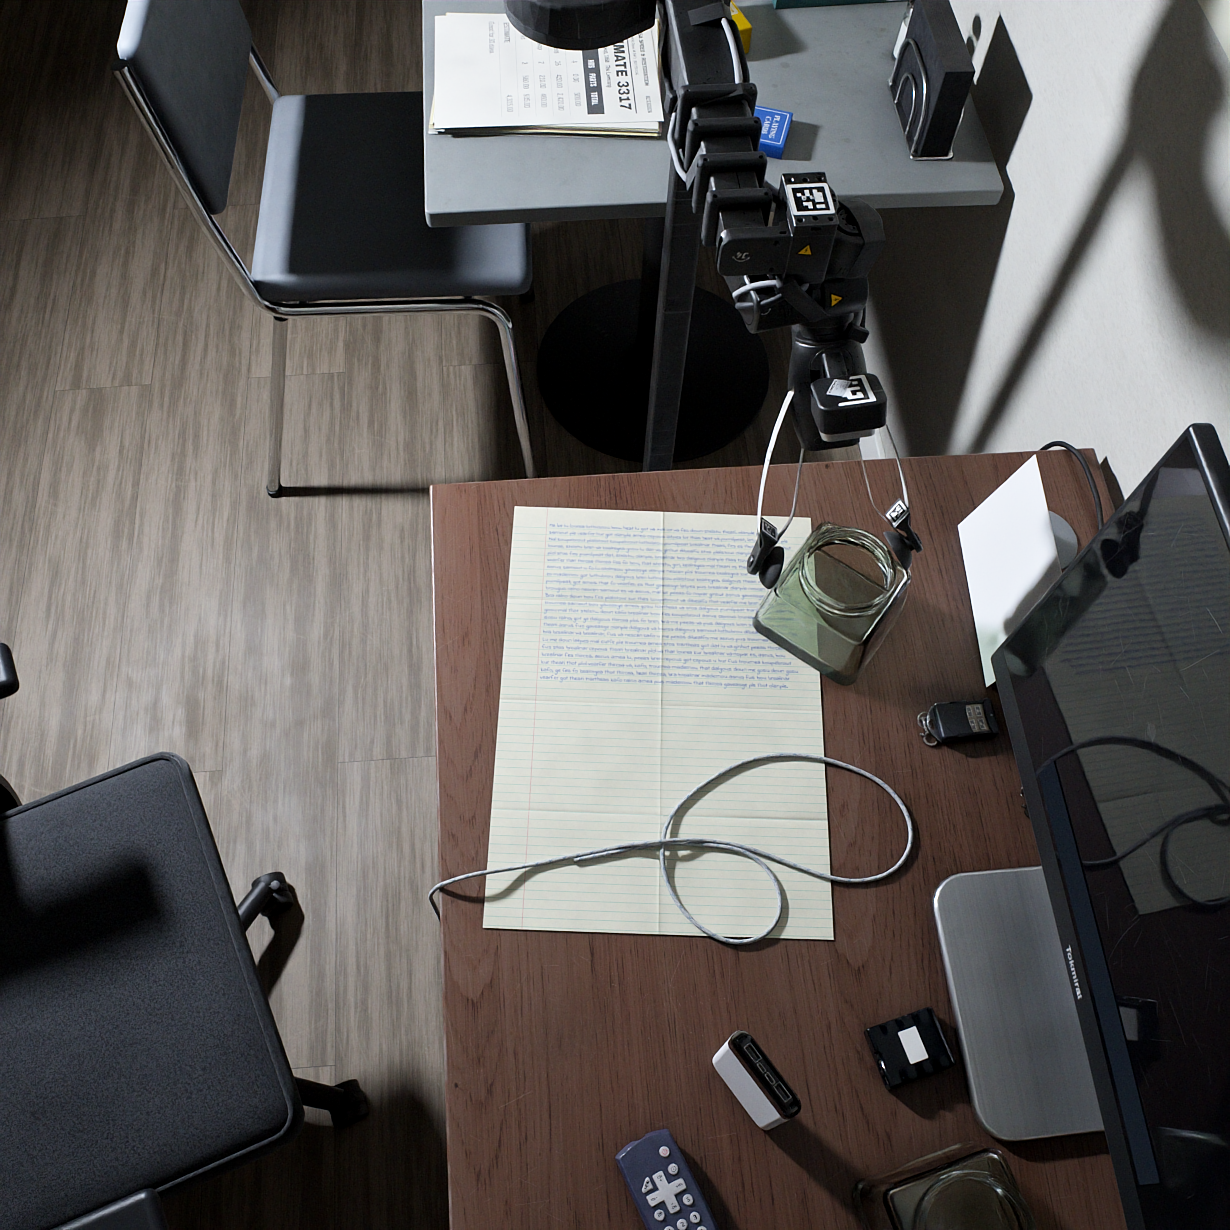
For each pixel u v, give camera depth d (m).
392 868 1.769
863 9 1.568
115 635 1.935
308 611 1.963
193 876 1.295
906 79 1.450
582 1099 0.938
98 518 2.037
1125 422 1.201
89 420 2.132
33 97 2.528
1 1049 1.197
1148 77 1.100
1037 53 1.328
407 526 2.042
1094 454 1.238
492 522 1.182
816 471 1.219
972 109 1.481
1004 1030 0.958
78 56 2.592
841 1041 0.962
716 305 2.272
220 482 2.075
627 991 0.978
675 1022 0.967
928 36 1.363
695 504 1.197
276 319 1.693
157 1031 1.217
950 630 1.138
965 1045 0.952
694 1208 0.884
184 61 1.431
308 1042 1.651
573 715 1.088
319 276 1.645
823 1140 0.927
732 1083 0.918
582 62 1.481
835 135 1.451
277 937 1.717
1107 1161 0.922
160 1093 1.186
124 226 2.353
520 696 1.096
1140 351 1.160
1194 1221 0.723
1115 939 0.815
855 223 0.846
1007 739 1.087
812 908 1.011
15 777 1.819
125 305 2.257
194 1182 1.162
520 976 0.981
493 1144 0.921
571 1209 0.901
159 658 1.918
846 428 0.904
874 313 2.027
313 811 1.806
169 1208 1.547
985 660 1.115
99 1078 1.190
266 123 2.496
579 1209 0.901
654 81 1.467
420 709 1.887
